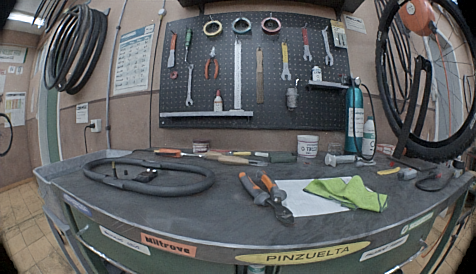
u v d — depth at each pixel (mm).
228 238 197
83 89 924
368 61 682
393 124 541
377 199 231
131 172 428
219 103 733
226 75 773
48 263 341
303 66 724
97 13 697
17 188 812
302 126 756
